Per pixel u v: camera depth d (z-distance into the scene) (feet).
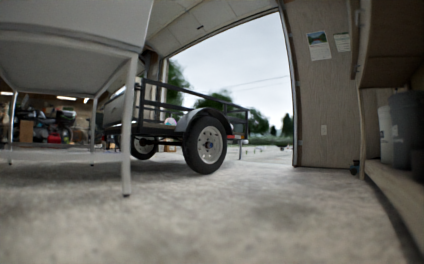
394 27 0.930
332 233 1.273
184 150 4.572
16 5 0.909
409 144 1.292
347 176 3.815
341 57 4.973
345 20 4.538
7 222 0.807
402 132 1.437
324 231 1.356
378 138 4.052
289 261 1.013
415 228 0.441
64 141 11.497
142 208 2.151
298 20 6.117
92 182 3.105
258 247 1.288
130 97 2.588
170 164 6.943
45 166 3.809
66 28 1.664
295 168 6.012
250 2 7.143
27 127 8.400
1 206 0.986
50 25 1.464
